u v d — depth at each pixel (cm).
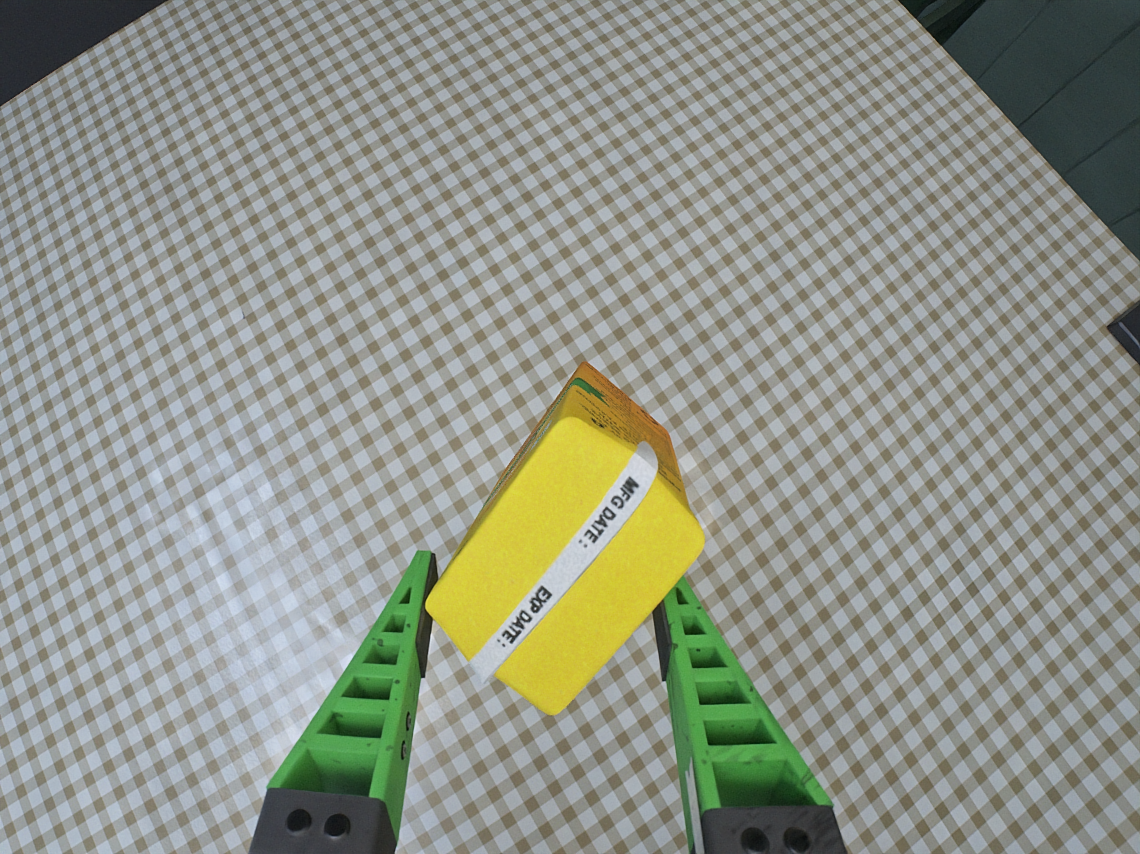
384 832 11.2
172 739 42.1
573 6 56.2
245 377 48.6
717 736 12.2
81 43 57.5
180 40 57.9
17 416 48.9
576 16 55.9
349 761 12.3
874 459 44.4
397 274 50.1
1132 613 40.4
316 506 45.8
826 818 10.0
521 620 14.4
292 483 46.3
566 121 52.9
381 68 55.4
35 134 56.2
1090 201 101.2
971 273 47.7
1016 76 102.9
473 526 17.2
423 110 53.9
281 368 48.6
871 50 53.7
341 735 13.4
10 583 45.4
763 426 45.5
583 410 16.3
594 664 14.3
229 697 42.7
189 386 48.7
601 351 47.6
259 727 42.1
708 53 54.2
